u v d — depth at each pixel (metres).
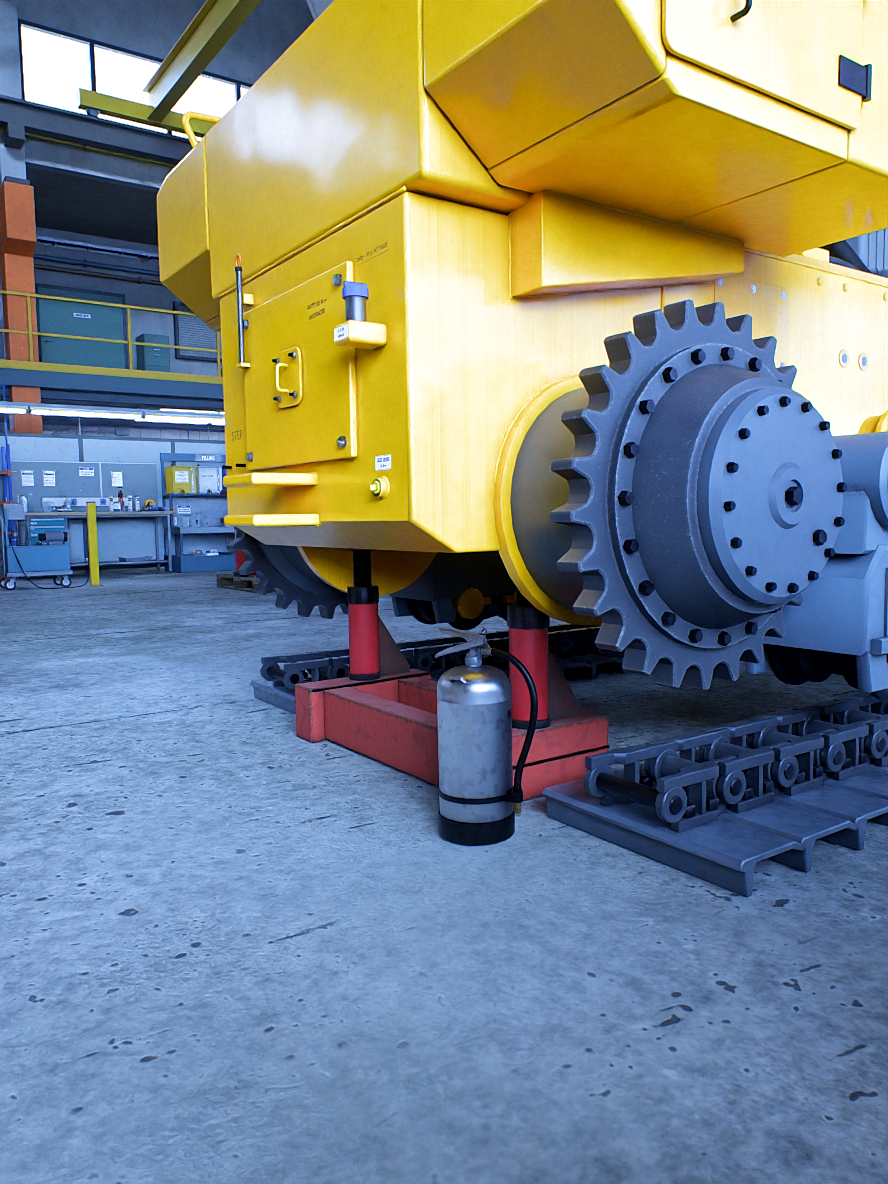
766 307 2.738
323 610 3.622
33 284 13.340
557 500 2.028
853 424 3.055
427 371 2.042
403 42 1.944
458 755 2.043
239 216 2.740
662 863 1.943
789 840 1.853
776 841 1.849
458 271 2.074
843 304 2.976
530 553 2.162
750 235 2.414
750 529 1.814
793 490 1.849
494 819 2.055
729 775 1.993
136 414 12.564
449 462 2.094
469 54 1.759
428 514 2.069
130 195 14.808
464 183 1.979
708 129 1.741
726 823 1.960
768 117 1.741
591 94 1.687
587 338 2.321
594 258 2.157
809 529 1.931
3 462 12.059
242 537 3.376
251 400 2.704
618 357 1.883
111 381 14.023
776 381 1.920
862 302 3.040
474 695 2.021
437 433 2.069
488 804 2.046
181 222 3.166
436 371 2.056
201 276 3.175
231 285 2.833
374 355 2.130
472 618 3.842
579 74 1.663
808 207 2.198
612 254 2.190
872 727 2.336
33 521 11.749
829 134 1.859
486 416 2.148
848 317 2.997
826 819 1.975
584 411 1.786
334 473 2.335
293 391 2.418
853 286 3.003
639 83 1.614
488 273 2.124
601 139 1.779
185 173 3.102
